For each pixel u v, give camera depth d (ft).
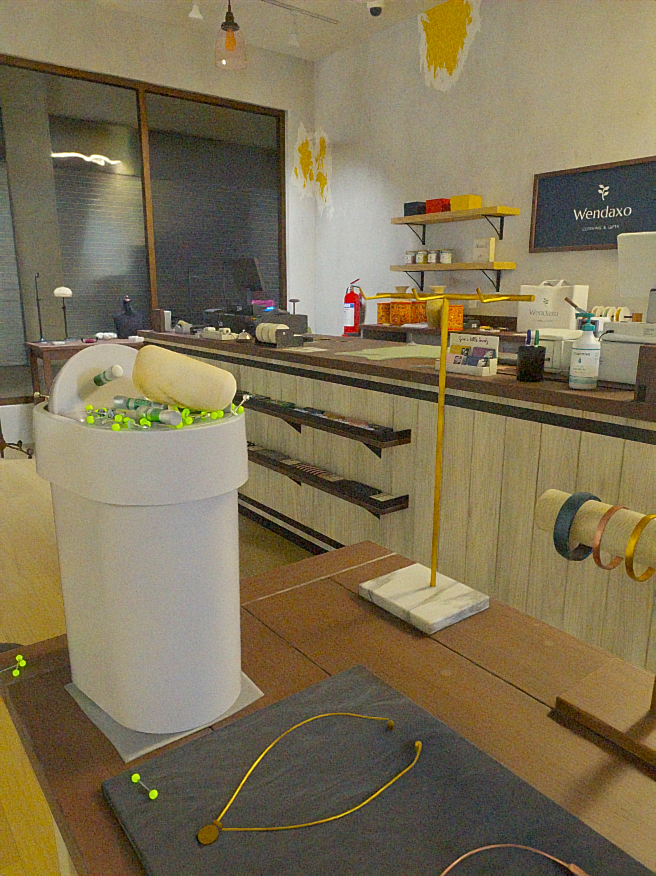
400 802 1.763
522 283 14.529
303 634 2.661
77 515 2.037
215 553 2.008
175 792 1.794
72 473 1.926
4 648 6.846
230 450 1.949
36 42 14.688
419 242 16.840
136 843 1.631
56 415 2.002
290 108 18.971
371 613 2.835
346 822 1.696
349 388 8.049
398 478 7.556
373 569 3.276
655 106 11.757
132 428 1.834
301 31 16.886
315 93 19.329
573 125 13.049
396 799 1.773
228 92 17.711
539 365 6.118
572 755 1.979
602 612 5.662
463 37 14.854
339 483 7.985
